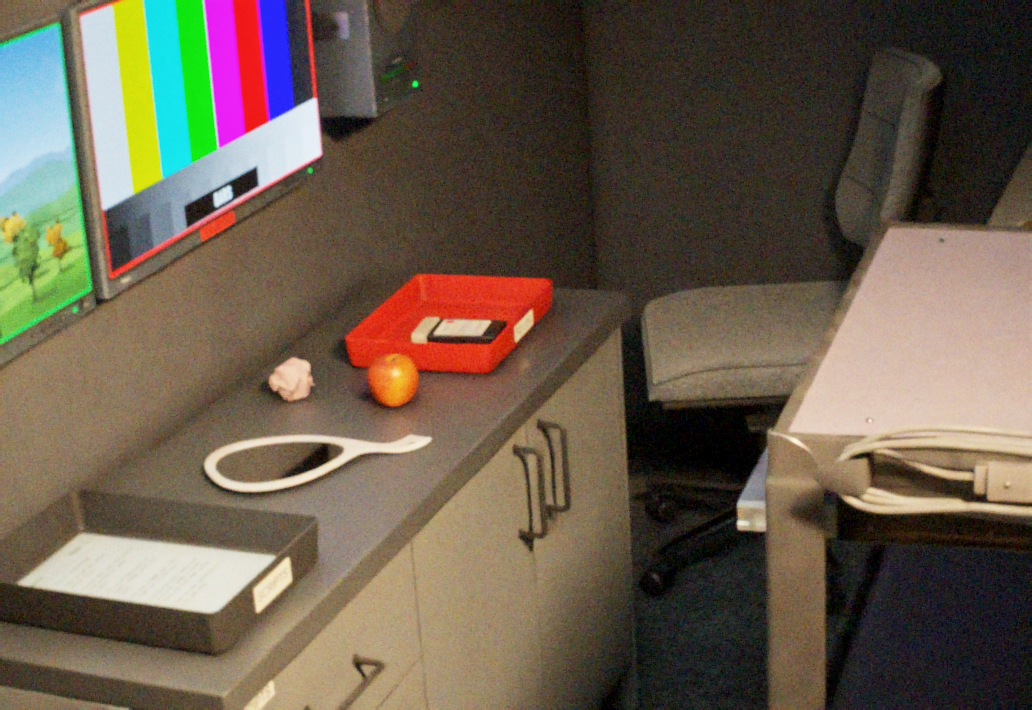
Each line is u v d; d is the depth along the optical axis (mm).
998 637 2178
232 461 2577
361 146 3232
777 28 4012
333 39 2941
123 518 2391
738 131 4117
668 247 4259
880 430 1758
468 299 3138
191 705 2044
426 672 2557
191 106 2578
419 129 3436
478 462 2620
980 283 2119
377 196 3301
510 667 2834
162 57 2501
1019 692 2061
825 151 4065
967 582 2309
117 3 2393
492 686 2775
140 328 2649
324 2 2925
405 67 3042
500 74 3756
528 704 2913
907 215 3526
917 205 3560
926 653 2158
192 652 2113
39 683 2113
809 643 1805
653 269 4289
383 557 2365
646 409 4408
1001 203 3465
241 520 2330
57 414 2478
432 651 2570
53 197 2301
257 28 2724
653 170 4212
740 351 3665
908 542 1799
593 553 3137
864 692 2089
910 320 2023
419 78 3094
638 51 4133
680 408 3626
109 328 2578
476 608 2701
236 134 2694
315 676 2261
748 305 3908
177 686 2045
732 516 3849
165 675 2067
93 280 2427
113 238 2429
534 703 2936
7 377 2372
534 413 2855
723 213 4190
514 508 2807
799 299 3923
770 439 1752
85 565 2315
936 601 2271
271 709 2165
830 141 4054
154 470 2590
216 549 2344
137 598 2227
